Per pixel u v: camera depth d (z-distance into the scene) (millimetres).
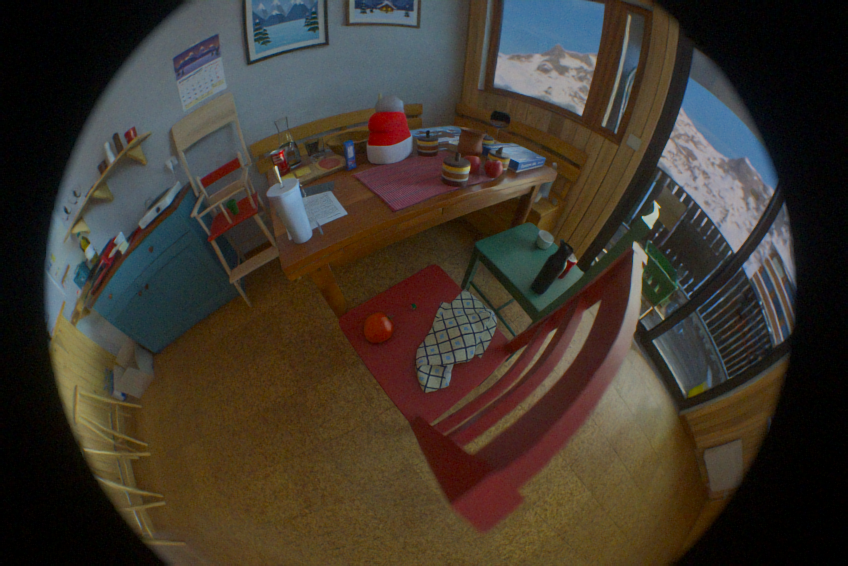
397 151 674
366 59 816
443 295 742
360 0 380
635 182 730
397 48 820
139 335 611
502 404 226
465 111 1404
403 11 547
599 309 233
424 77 1107
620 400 860
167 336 844
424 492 682
